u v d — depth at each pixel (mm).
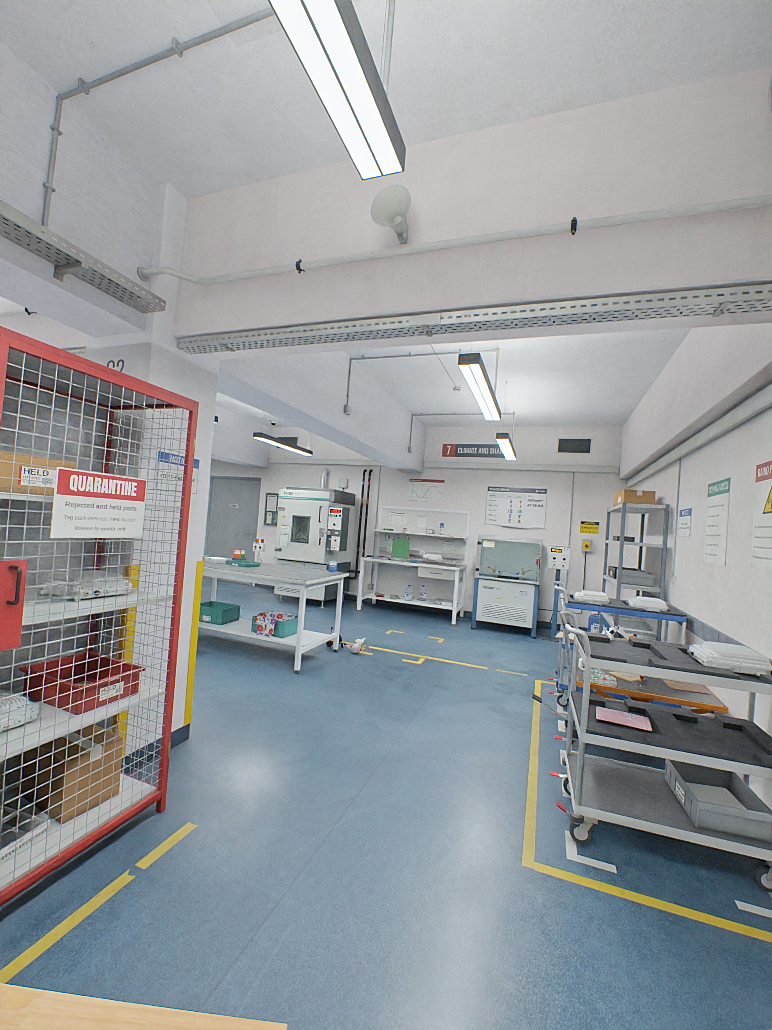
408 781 2413
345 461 7940
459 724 3173
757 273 1480
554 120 1737
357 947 1433
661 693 2673
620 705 2366
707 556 3162
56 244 1695
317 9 870
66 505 1496
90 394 2023
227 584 8478
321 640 4353
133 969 1300
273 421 7923
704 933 1569
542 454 6831
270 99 1774
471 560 7132
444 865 1821
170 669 1975
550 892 1717
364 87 1027
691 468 3673
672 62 1507
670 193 1582
